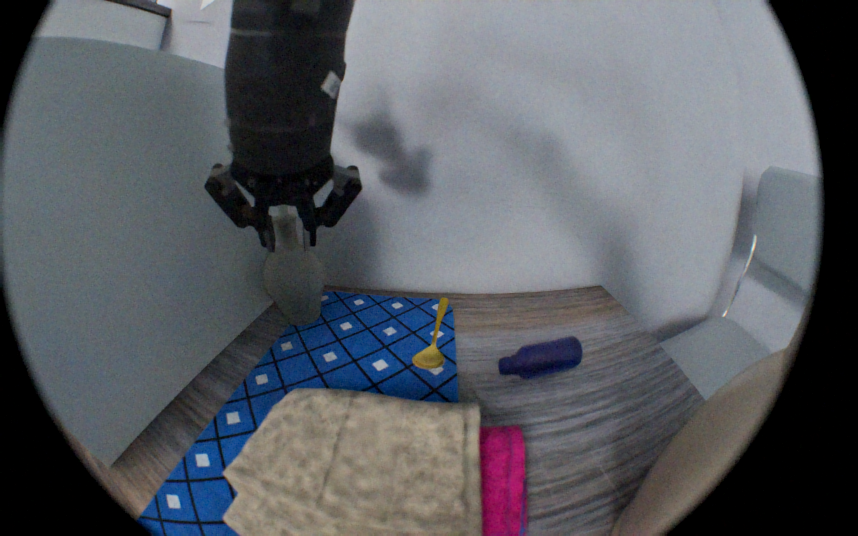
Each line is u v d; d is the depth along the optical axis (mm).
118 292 75
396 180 312
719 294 244
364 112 298
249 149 115
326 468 70
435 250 326
